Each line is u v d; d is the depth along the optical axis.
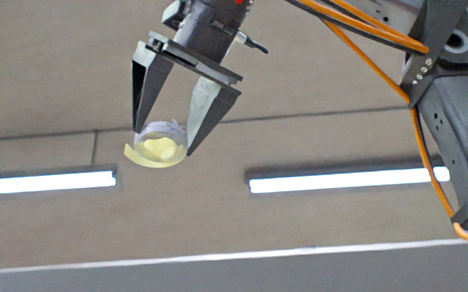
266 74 4.287
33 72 4.306
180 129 0.930
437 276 0.437
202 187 5.220
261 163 4.981
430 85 0.917
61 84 4.385
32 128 4.722
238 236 5.748
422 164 4.928
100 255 6.024
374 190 5.047
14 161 5.009
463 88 0.904
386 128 4.663
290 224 5.595
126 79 4.341
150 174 5.104
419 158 4.907
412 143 4.780
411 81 0.948
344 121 4.615
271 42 4.083
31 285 0.476
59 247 5.931
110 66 4.256
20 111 4.589
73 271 0.477
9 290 0.477
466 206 0.851
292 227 5.628
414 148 4.822
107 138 4.791
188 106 4.525
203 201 5.363
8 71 4.303
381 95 4.416
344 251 0.454
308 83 4.343
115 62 4.229
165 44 0.920
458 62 0.908
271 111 4.550
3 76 4.338
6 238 5.831
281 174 5.041
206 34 0.930
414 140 4.755
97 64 4.244
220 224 5.611
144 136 0.926
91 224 5.642
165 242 5.840
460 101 0.893
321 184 5.035
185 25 0.941
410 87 0.957
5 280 0.481
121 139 4.797
